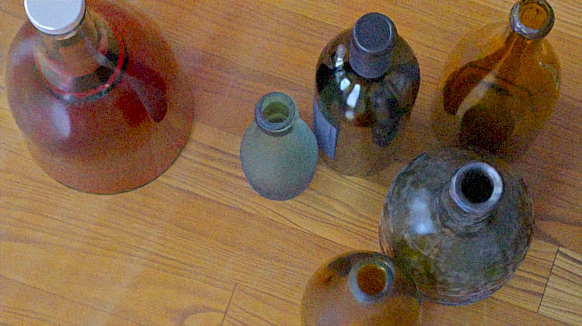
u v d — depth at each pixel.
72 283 1.339
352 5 1.382
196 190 1.353
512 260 1.232
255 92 1.368
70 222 1.348
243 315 1.332
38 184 1.355
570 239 1.342
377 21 1.067
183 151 1.359
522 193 1.237
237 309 1.333
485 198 1.340
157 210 1.350
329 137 1.246
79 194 1.353
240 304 1.334
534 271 1.337
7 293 1.338
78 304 1.335
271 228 1.346
